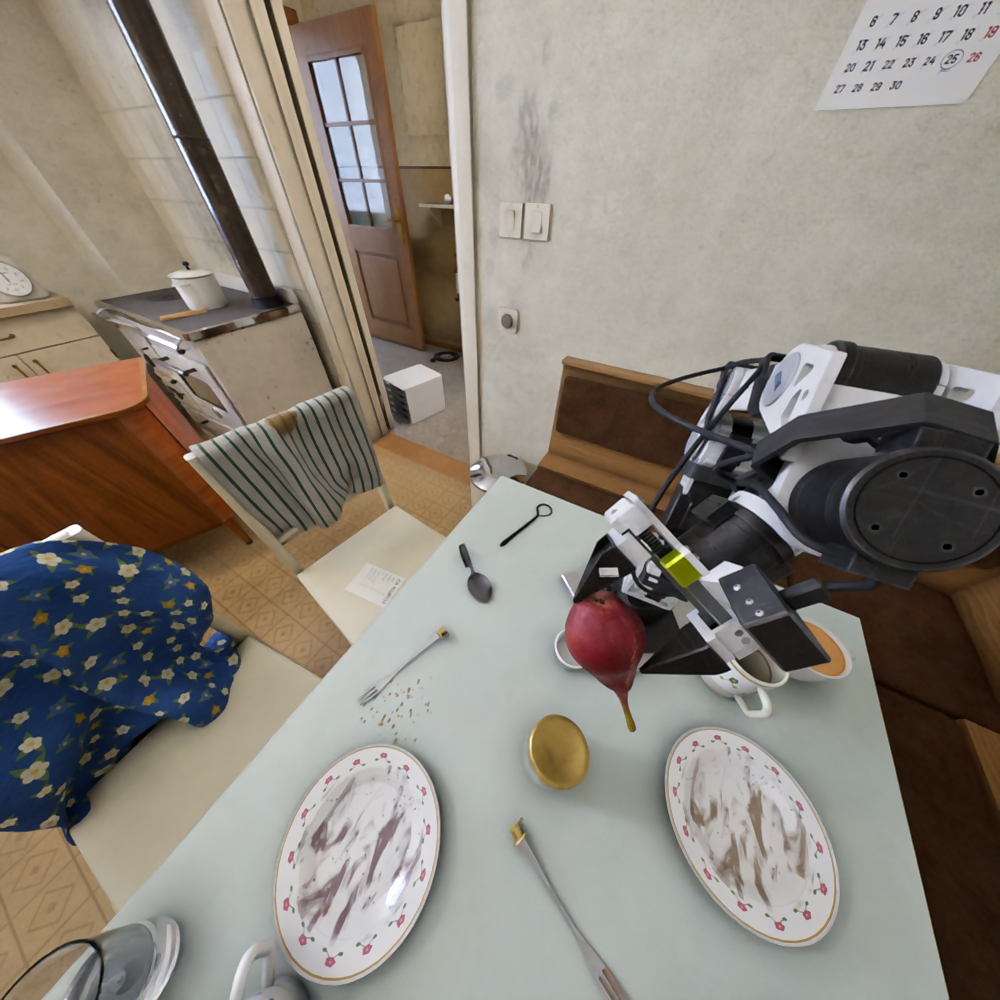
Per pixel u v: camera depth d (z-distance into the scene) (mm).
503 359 1240
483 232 987
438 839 363
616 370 1010
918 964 320
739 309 799
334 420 849
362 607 877
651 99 661
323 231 1407
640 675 504
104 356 1685
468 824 385
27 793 501
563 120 746
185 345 1353
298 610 1340
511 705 472
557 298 999
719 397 350
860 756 436
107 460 1049
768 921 327
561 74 702
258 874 355
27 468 949
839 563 153
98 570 528
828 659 159
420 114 2232
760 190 664
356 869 356
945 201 568
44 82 1369
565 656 516
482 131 833
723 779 413
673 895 349
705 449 376
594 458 1292
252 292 1469
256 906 340
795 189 641
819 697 485
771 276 734
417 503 1789
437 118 2198
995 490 127
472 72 772
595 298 945
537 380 1222
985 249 578
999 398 152
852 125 567
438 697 478
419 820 376
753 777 414
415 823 377
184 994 303
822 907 333
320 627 1291
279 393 1650
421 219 2691
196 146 1136
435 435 2262
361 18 1909
